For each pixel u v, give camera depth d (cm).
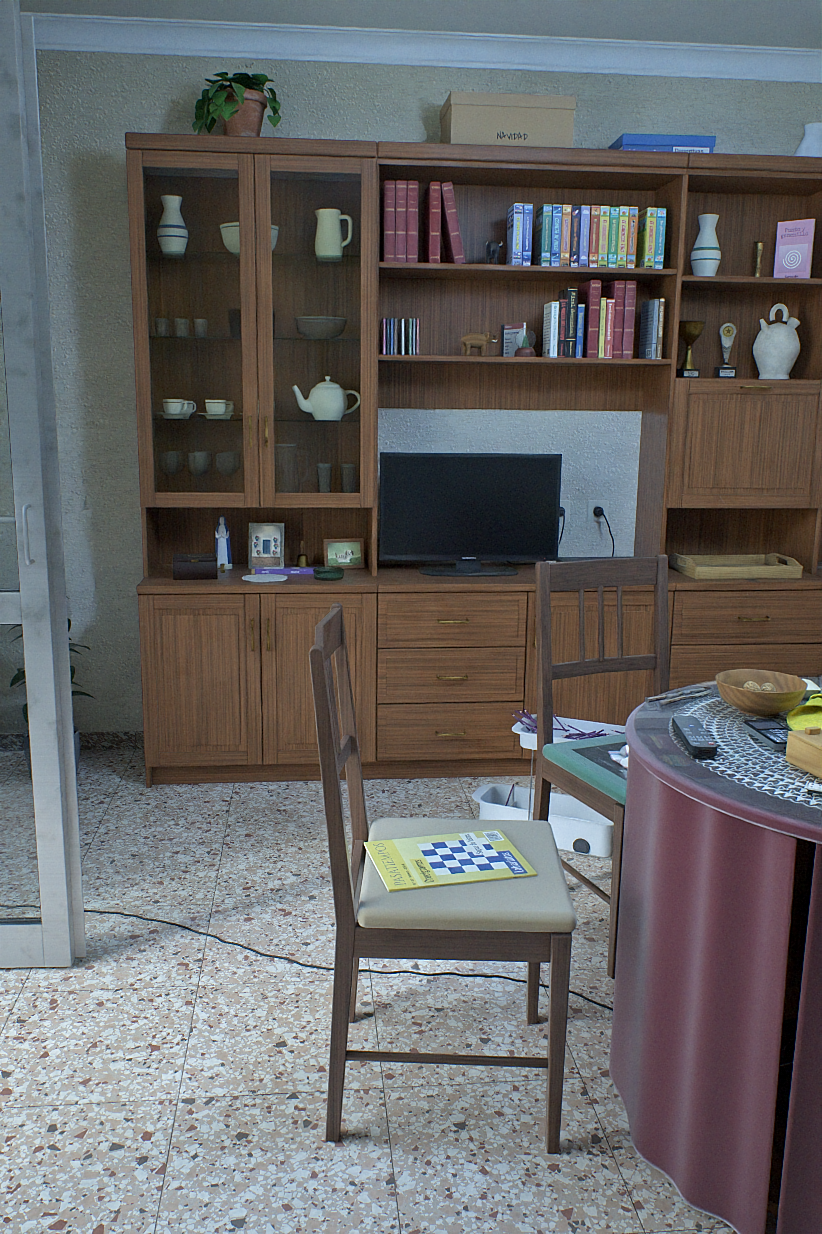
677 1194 179.3
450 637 358.9
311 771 369.7
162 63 354.5
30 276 214.8
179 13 339.4
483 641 360.8
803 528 389.1
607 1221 173.2
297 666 356.4
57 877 241.7
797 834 150.1
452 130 342.6
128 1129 193.6
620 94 370.8
